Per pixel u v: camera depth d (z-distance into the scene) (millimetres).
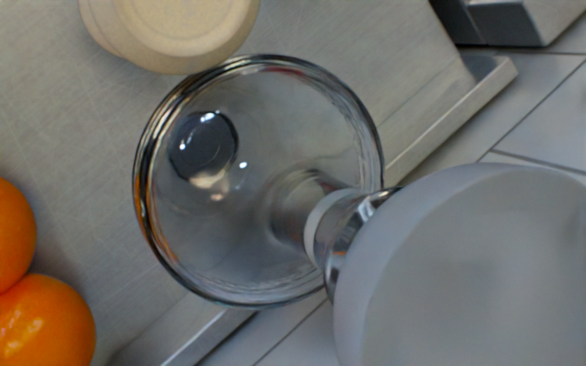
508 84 490
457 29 573
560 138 399
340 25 491
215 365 429
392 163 459
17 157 430
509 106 464
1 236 370
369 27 500
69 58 430
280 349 401
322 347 379
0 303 390
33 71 423
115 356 477
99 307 467
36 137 431
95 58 435
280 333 415
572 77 444
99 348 472
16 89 422
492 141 442
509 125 445
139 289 475
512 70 480
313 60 489
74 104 436
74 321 402
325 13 485
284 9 474
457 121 471
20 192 399
